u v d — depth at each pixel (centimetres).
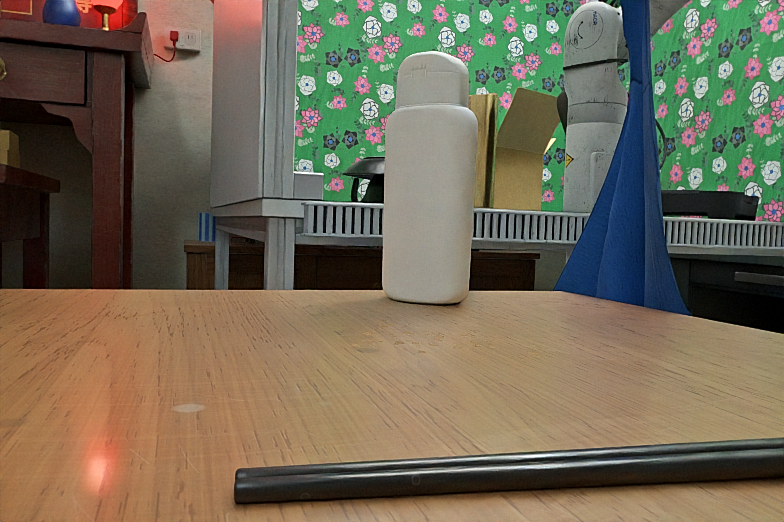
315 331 32.5
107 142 180.8
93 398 19.3
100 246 182.0
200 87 236.6
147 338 29.0
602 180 103.6
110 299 41.8
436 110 43.9
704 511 12.9
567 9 222.9
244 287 205.8
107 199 181.7
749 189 165.0
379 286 215.8
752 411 20.5
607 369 26.0
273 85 85.2
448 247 44.2
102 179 181.0
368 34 201.5
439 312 41.3
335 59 198.8
